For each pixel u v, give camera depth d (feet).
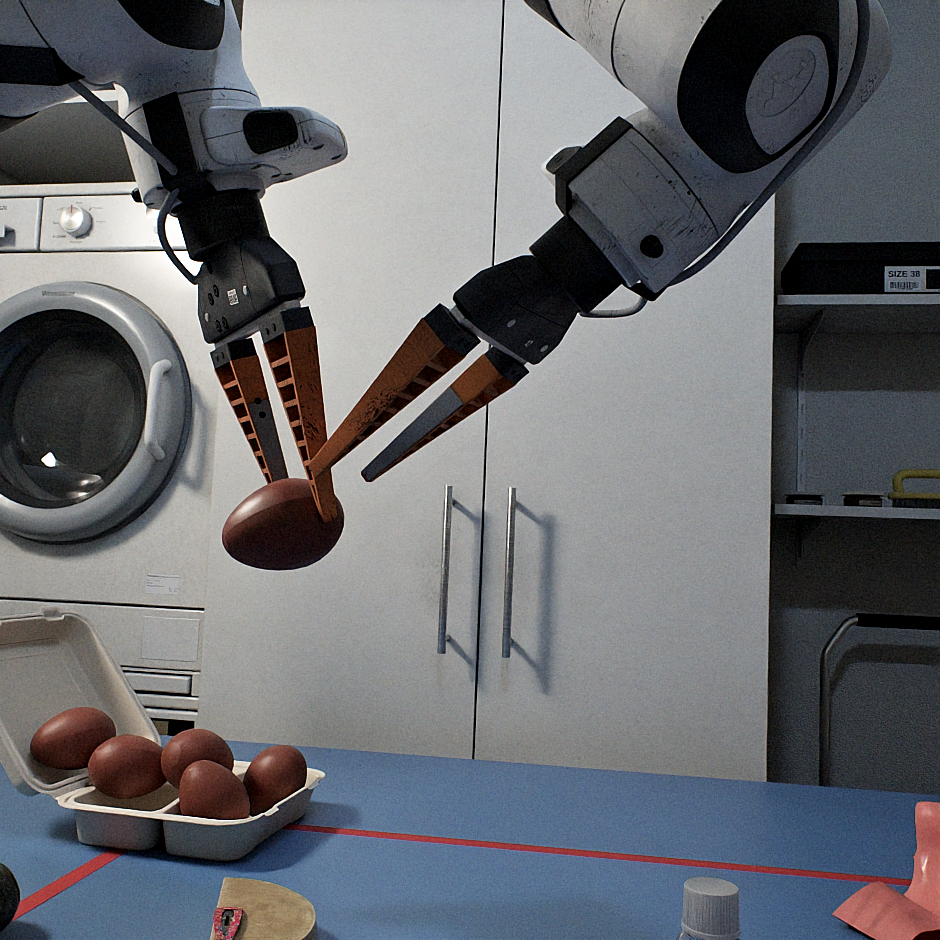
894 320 5.991
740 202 1.671
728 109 1.364
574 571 4.342
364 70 4.741
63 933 2.120
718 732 4.173
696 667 4.214
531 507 4.402
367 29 4.758
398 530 4.498
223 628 4.599
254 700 4.540
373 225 4.658
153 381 4.786
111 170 6.061
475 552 4.426
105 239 5.223
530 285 1.639
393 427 4.548
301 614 4.540
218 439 4.693
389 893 2.442
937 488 6.248
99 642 3.426
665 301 4.384
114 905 2.290
